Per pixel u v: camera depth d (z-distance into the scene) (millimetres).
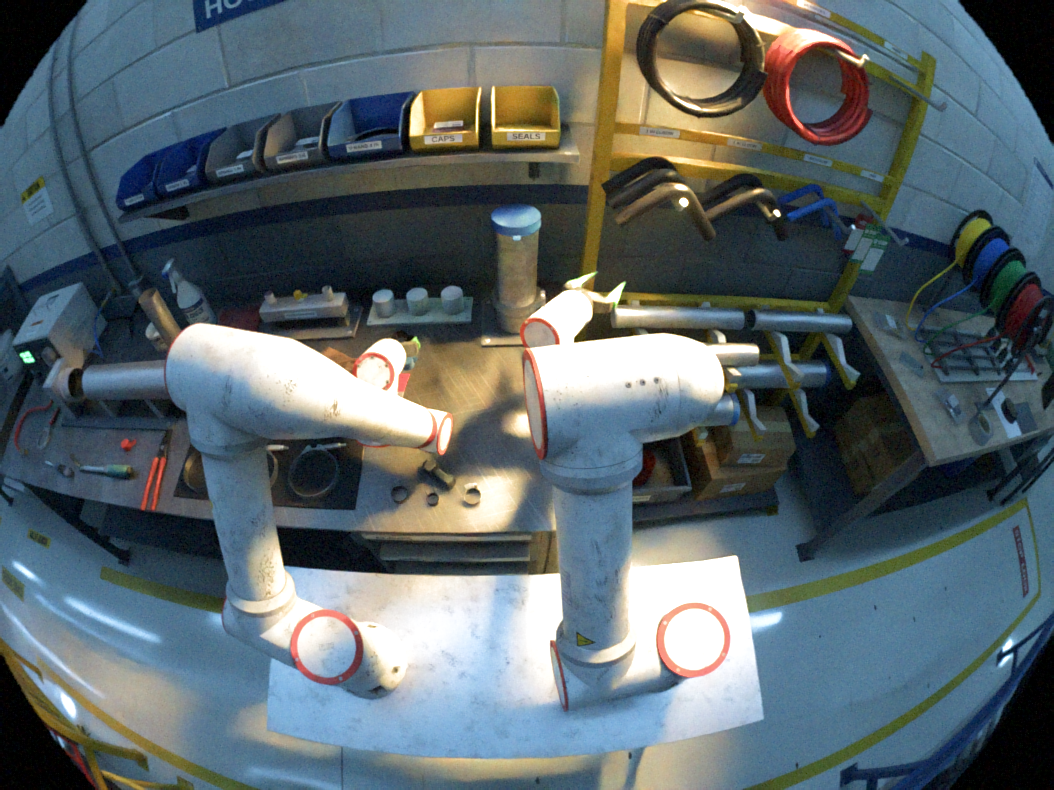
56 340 961
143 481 885
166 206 829
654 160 956
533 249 1001
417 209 1147
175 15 568
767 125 940
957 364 1164
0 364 990
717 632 571
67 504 1487
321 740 609
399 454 969
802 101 868
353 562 1501
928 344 1108
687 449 1838
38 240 929
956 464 1578
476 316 1238
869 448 1573
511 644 752
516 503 904
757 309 1256
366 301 1281
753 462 1598
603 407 429
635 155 1001
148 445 952
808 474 1723
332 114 833
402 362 885
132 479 885
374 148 815
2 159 503
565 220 1196
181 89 750
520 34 794
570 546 498
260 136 801
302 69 803
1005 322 868
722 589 807
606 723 656
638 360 441
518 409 1048
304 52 767
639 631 592
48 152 683
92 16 355
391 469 946
